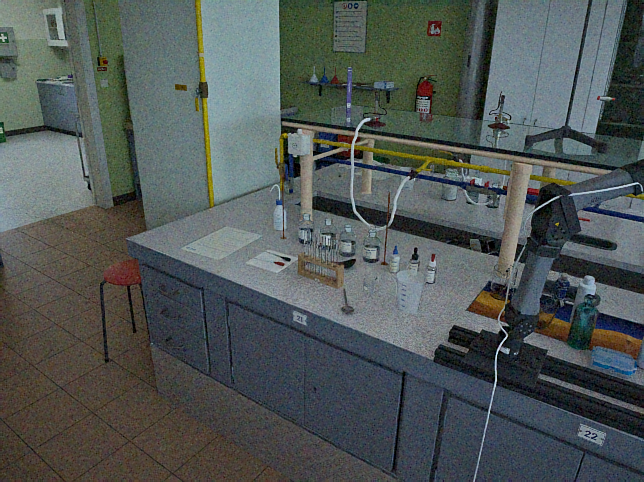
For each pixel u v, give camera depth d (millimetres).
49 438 2173
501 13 4133
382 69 5324
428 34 4907
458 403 1388
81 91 4586
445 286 1756
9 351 2758
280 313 1671
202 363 2114
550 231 1113
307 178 2231
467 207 2562
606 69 3819
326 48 5640
